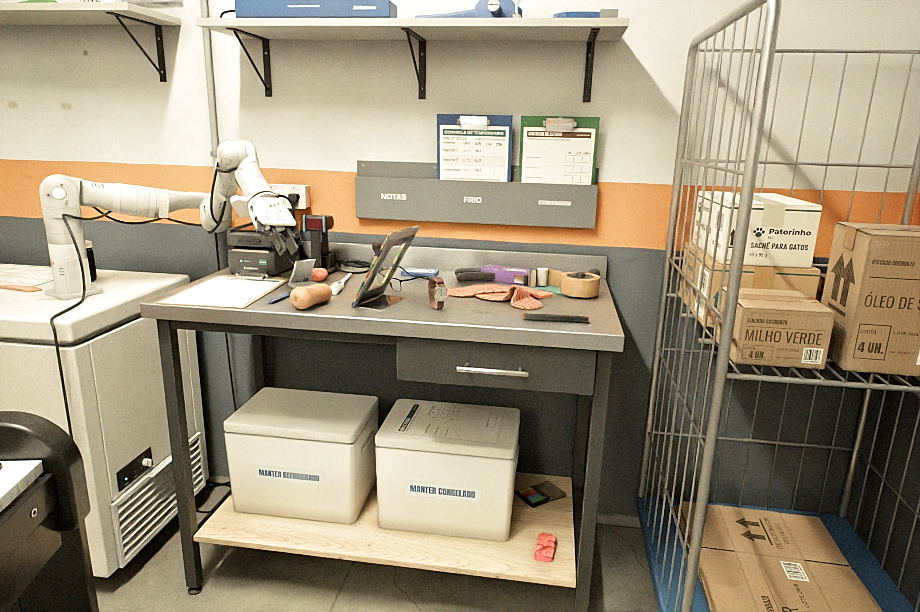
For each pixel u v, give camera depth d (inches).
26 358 64.83
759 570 68.36
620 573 78.27
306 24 66.11
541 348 57.99
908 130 69.43
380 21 64.93
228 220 77.28
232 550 80.75
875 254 48.15
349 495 72.44
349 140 78.95
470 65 74.44
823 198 72.55
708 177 73.80
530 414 85.15
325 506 73.34
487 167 76.15
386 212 79.64
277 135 80.15
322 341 86.89
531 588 75.32
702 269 57.85
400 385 86.90
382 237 81.66
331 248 82.31
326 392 81.24
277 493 73.83
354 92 77.28
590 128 72.64
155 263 87.54
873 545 78.75
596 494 61.88
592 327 58.21
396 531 72.62
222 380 90.92
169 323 64.07
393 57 75.50
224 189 72.20
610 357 57.97
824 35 68.22
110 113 82.70
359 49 75.85
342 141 79.11
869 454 79.69
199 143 81.97
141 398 75.05
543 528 73.83
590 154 73.75
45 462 44.24
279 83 78.36
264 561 78.85
